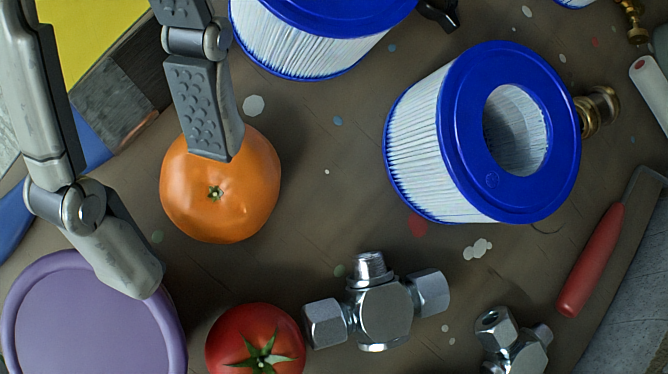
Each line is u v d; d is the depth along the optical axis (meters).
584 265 0.331
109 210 0.092
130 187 0.268
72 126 0.073
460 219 0.283
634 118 0.387
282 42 0.246
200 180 0.234
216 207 0.239
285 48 0.251
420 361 0.309
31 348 0.176
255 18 0.238
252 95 0.291
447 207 0.274
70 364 0.181
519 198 0.241
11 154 1.011
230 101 0.129
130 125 0.255
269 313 0.249
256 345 0.238
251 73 0.292
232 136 0.135
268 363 0.241
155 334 0.193
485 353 0.323
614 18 0.393
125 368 0.188
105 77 0.252
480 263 0.326
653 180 0.390
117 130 0.252
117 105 0.253
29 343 0.175
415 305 0.281
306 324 0.280
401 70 0.320
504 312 0.300
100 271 0.105
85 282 0.187
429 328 0.312
